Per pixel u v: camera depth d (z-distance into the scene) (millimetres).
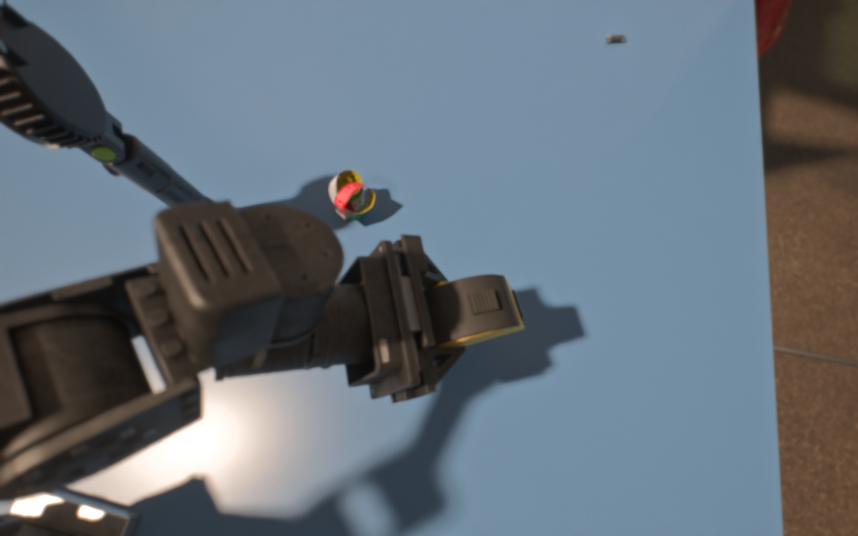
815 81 1553
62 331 157
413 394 270
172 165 569
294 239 174
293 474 427
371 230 521
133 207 548
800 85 1550
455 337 264
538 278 489
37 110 277
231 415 450
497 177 539
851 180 1404
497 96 586
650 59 596
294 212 184
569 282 486
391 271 251
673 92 574
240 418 449
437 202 531
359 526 408
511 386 448
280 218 178
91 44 657
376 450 432
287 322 173
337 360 234
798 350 1189
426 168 549
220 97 607
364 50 627
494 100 583
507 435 431
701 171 529
